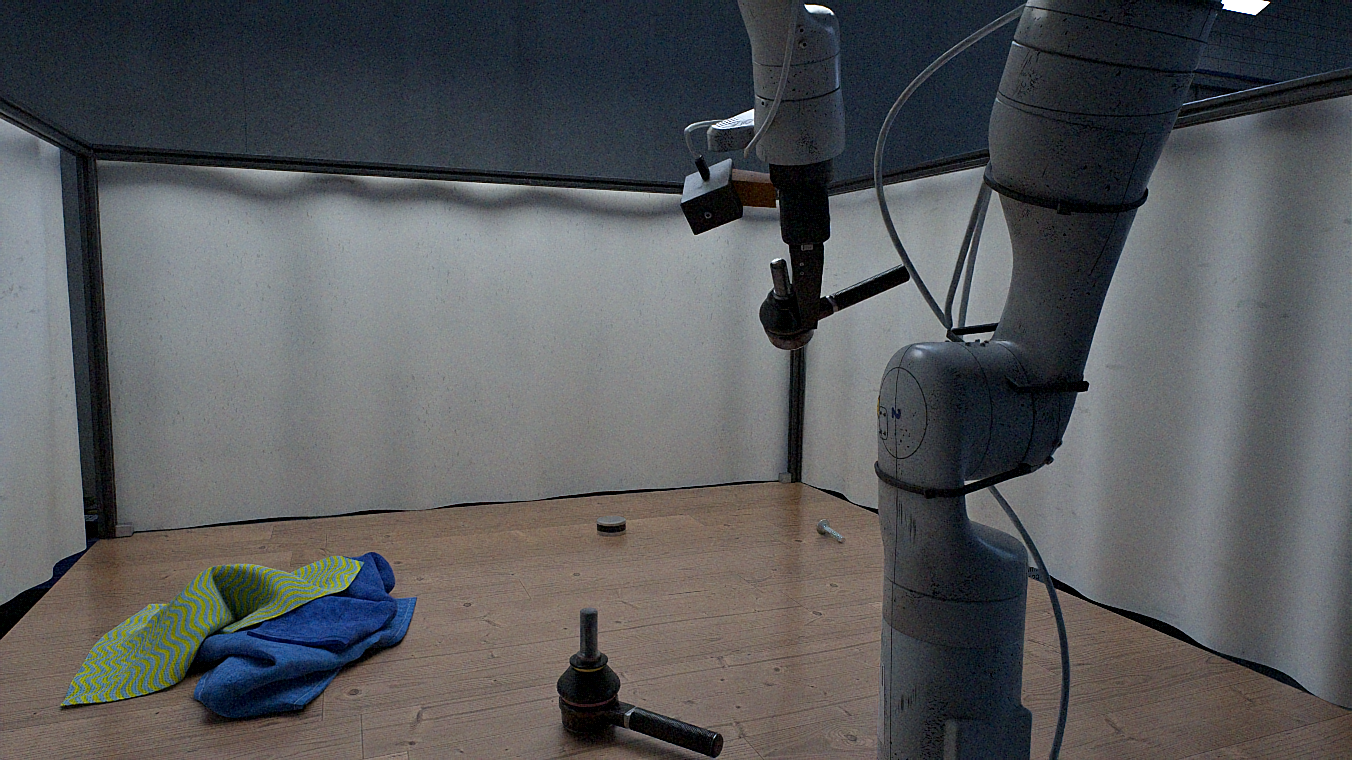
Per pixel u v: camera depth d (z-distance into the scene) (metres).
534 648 0.859
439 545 1.205
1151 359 0.942
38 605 0.962
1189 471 0.913
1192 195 0.896
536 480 1.472
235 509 1.316
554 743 0.678
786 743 0.682
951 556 0.519
